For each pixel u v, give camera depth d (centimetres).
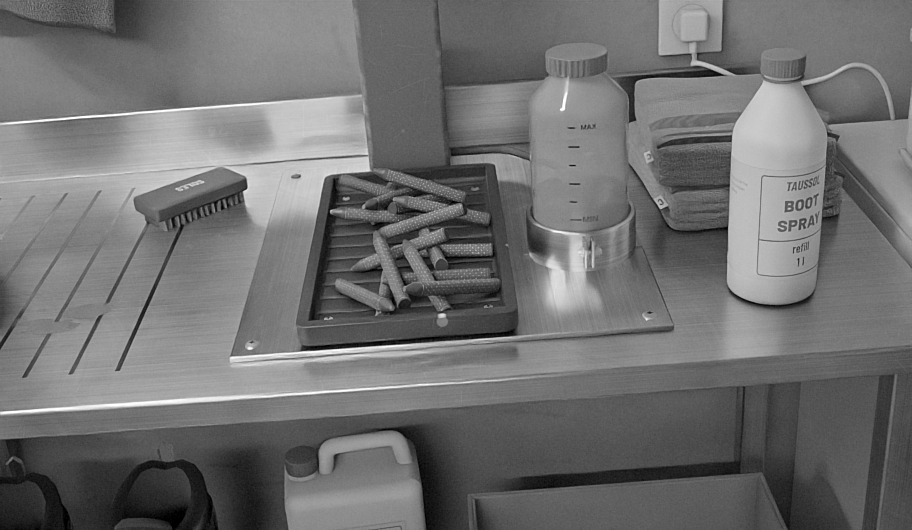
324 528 155.8
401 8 133.2
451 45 152.1
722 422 179.3
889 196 133.6
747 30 152.1
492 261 120.6
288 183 146.2
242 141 153.8
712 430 179.9
